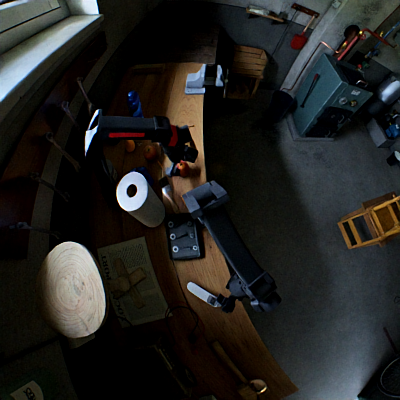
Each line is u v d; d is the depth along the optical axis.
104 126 0.152
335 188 2.286
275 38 1.650
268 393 0.317
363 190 2.595
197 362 0.259
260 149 1.869
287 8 1.339
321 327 1.329
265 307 0.371
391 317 1.807
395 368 1.299
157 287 0.332
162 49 0.663
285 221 1.682
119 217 0.319
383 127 3.360
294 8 1.360
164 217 0.474
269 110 2.006
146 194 0.316
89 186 0.220
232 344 0.397
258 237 1.446
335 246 1.885
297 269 1.516
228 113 1.788
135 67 0.451
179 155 0.478
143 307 0.245
